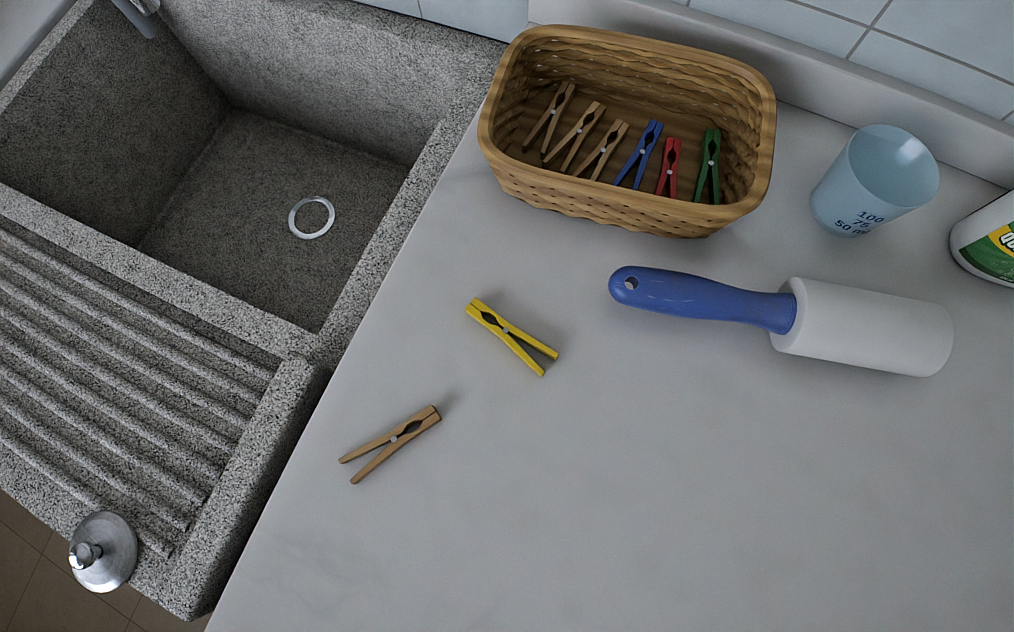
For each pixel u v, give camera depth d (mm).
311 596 302
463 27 493
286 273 746
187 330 417
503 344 347
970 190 371
